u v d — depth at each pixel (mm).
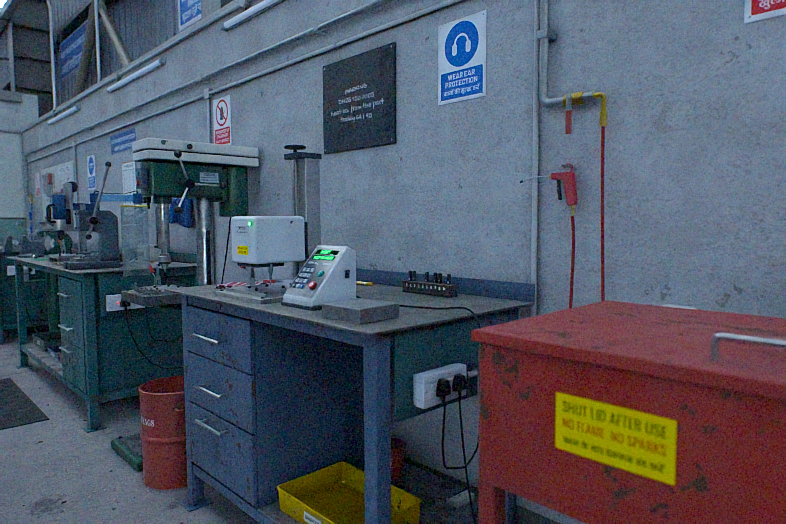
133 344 3241
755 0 1337
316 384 2002
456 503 1850
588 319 1207
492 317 1702
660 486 855
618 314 1269
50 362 3819
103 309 3070
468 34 1963
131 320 3227
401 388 1429
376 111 2317
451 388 1500
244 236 1870
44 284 5426
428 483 2027
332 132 2539
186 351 2192
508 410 1053
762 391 743
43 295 5503
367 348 1390
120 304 3083
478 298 1877
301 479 1907
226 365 1959
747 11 1350
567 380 960
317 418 2012
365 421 1410
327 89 2549
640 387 869
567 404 962
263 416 1856
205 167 2811
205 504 2239
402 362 1427
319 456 2027
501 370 1060
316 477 1950
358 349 2132
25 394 3700
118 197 3867
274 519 1786
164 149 2640
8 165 7288
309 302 1641
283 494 1815
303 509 1733
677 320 1189
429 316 1525
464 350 1600
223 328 1943
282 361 1897
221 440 2000
